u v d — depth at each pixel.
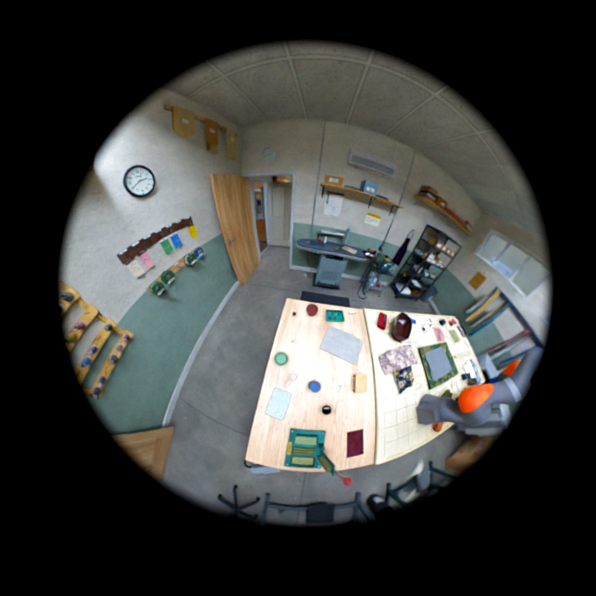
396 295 2.298
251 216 1.872
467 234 0.954
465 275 1.249
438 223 1.267
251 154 1.059
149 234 0.411
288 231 3.254
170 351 0.670
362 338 0.766
